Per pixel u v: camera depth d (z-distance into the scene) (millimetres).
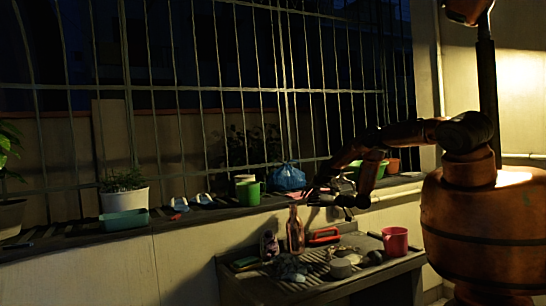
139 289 1224
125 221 1206
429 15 2070
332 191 1681
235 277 1215
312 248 1520
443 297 2159
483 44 969
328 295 1109
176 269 1296
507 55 1696
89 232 1203
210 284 1366
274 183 1793
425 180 1042
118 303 1187
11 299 1052
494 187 858
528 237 829
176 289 1295
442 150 2044
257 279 1231
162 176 1634
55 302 1098
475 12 940
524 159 1674
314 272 1263
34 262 1068
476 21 1008
